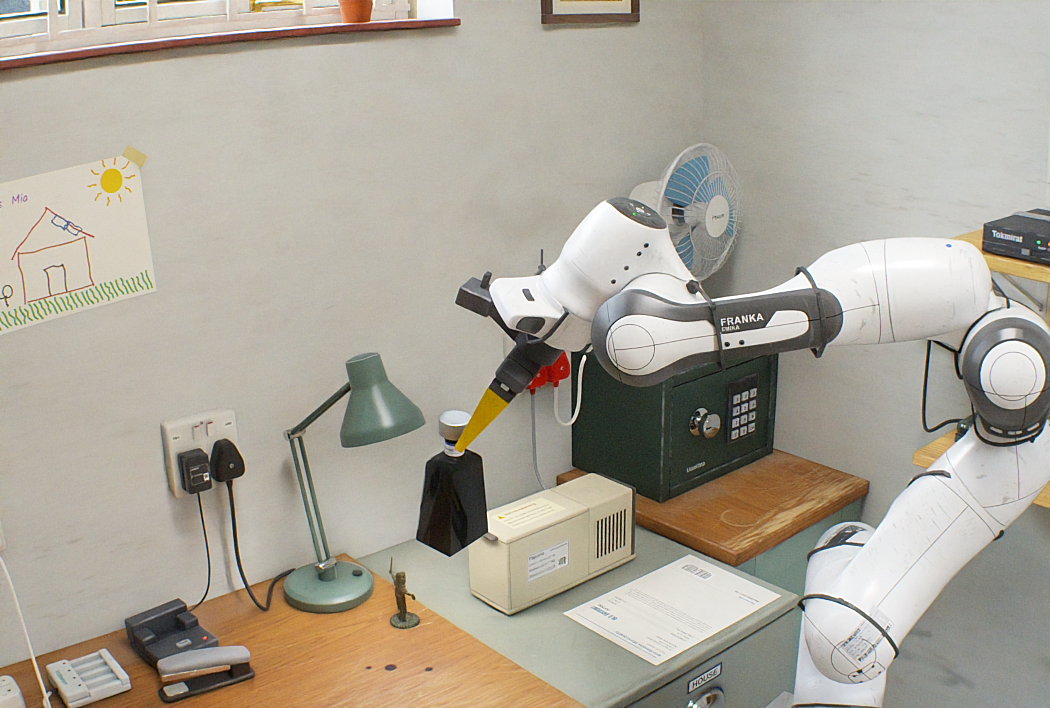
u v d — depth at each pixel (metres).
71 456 1.579
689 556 1.948
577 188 2.145
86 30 1.536
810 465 2.265
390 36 1.797
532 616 1.771
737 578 1.865
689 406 2.110
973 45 1.817
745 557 1.936
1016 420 1.040
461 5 1.876
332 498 1.920
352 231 1.835
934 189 1.950
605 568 1.895
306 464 1.770
